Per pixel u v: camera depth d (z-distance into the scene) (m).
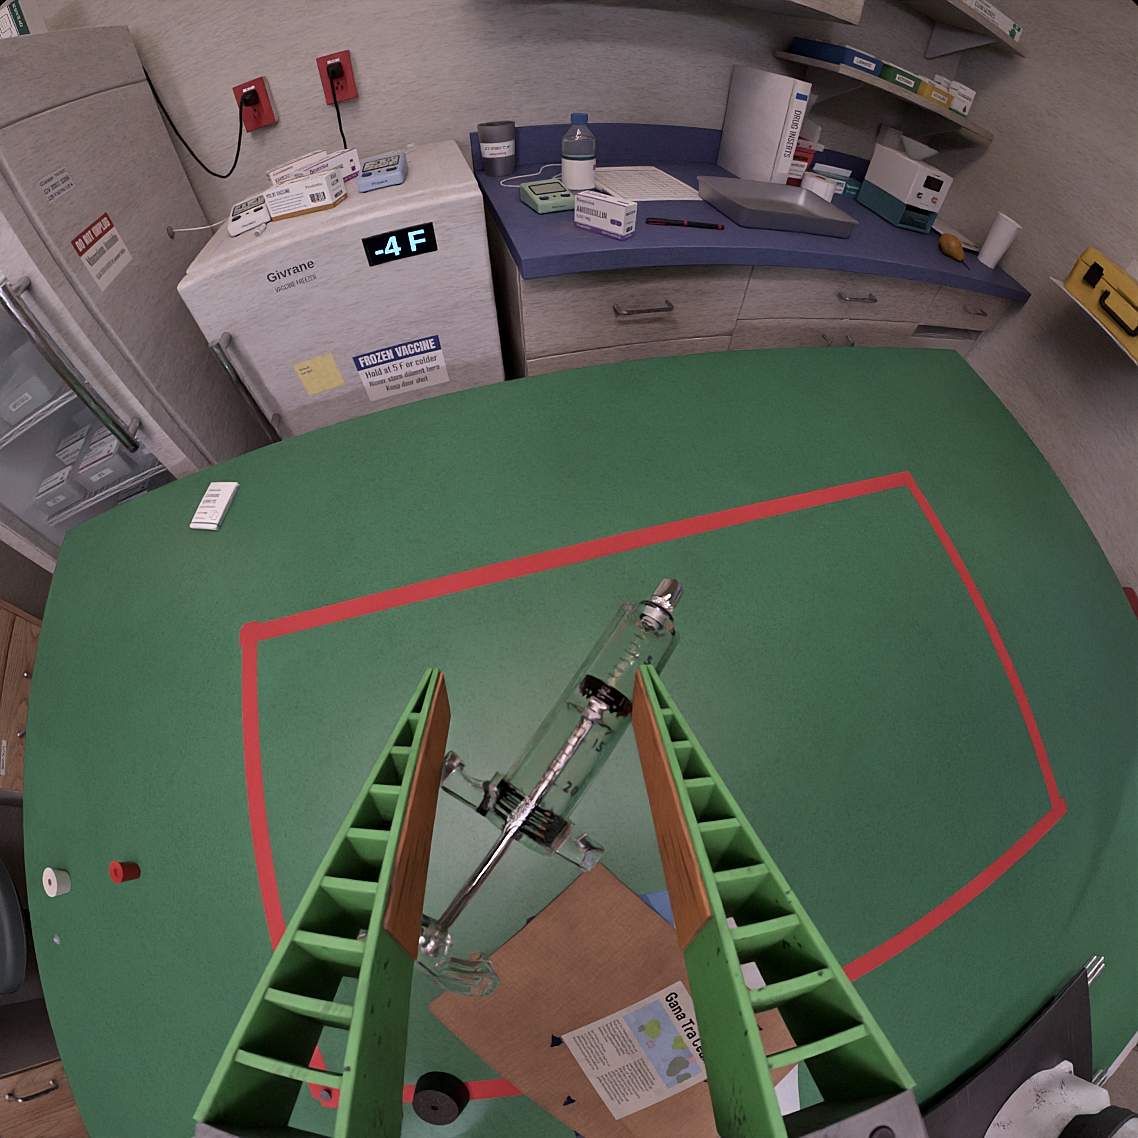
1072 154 0.424
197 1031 0.229
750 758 0.382
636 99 0.745
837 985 0.052
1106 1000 0.176
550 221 0.650
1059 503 0.534
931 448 0.567
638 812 0.363
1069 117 0.361
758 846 0.080
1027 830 0.318
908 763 0.370
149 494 0.527
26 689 0.635
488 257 0.615
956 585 0.460
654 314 0.770
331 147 0.681
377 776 0.095
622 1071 0.248
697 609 0.449
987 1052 0.200
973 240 0.877
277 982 0.050
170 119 0.434
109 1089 0.151
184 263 0.605
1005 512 0.517
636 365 0.618
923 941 0.283
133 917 0.275
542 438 0.550
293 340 0.623
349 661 0.422
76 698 0.381
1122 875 0.258
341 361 0.695
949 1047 0.217
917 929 0.290
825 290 0.773
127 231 0.419
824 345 0.925
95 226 0.342
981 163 0.699
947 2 0.292
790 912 0.067
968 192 0.800
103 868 0.294
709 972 0.065
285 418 0.753
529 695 0.410
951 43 0.448
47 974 0.205
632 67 0.667
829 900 0.316
